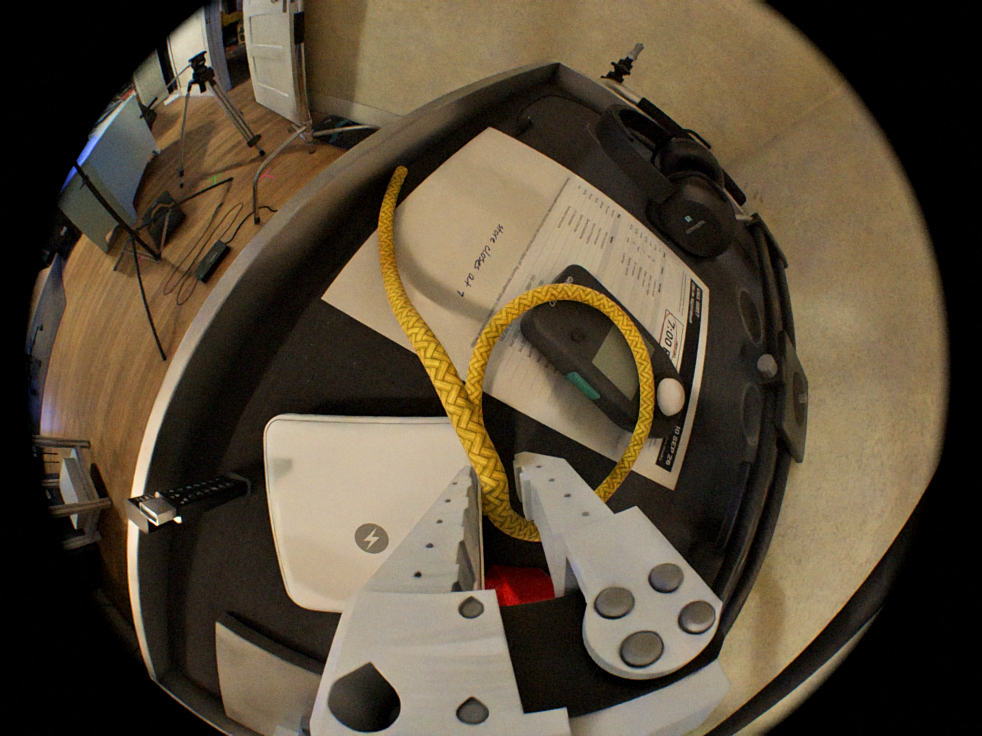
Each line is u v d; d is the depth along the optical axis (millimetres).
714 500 203
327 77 844
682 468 195
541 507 74
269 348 130
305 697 68
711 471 206
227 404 117
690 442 202
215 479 91
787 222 350
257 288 113
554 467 92
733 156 567
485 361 150
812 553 127
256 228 917
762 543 149
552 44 528
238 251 879
